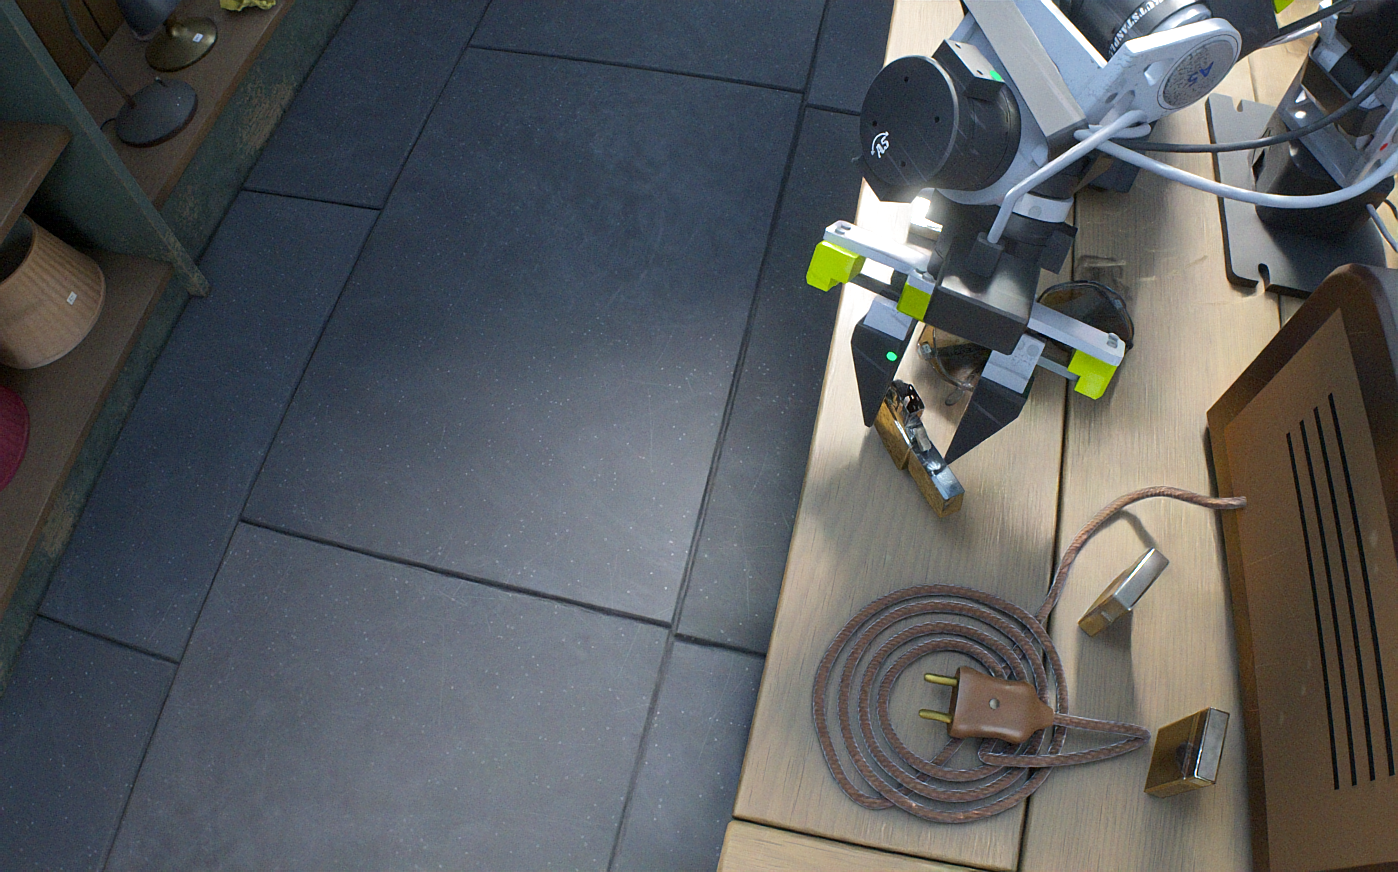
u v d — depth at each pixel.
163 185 1.439
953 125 0.379
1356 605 0.387
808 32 1.804
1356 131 0.521
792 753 0.491
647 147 1.677
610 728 1.238
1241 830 0.462
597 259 1.570
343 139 1.712
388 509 1.382
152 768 1.216
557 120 1.712
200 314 1.546
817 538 0.544
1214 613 0.516
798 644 0.517
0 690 1.251
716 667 1.271
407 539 1.361
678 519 1.366
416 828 1.183
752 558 1.337
